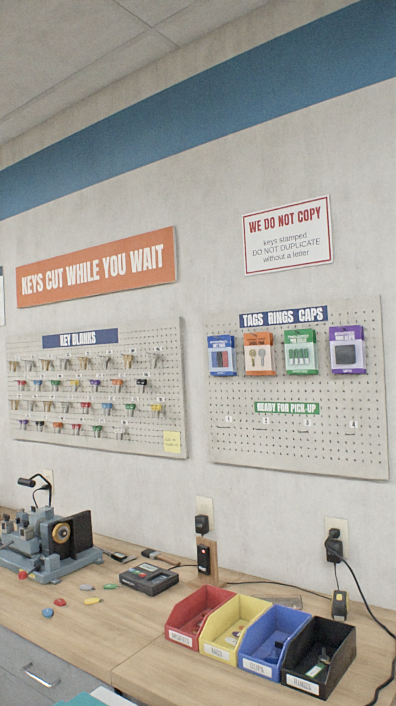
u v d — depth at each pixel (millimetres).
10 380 2377
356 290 1362
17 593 1515
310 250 1437
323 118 1406
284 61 1475
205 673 1087
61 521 1657
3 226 2425
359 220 1352
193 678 1071
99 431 1960
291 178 1473
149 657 1158
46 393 2202
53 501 2223
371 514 1348
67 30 1588
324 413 1407
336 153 1386
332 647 1151
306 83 1433
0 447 2484
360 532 1367
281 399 1490
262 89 1524
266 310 1515
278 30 1484
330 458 1399
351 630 1101
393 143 1289
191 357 1720
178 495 1770
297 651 1094
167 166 1768
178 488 1769
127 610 1390
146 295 1843
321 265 1423
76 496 2121
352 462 1359
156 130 1796
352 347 1308
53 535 1635
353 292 1367
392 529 1313
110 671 1112
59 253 2155
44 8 1473
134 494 1905
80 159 2058
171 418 1757
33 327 2283
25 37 1608
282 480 1514
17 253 2353
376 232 1324
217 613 1229
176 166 1743
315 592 1441
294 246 1468
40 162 2230
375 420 1319
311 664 1091
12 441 2414
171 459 1786
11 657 1387
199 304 1694
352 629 1104
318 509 1443
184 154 1720
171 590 1504
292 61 1459
